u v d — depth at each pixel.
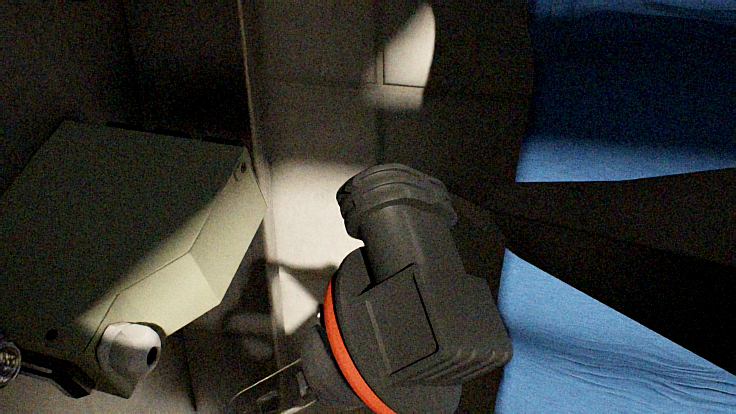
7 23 0.363
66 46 0.403
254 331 0.530
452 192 0.127
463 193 0.124
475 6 0.385
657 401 0.346
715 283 0.083
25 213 0.363
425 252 0.108
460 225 0.450
